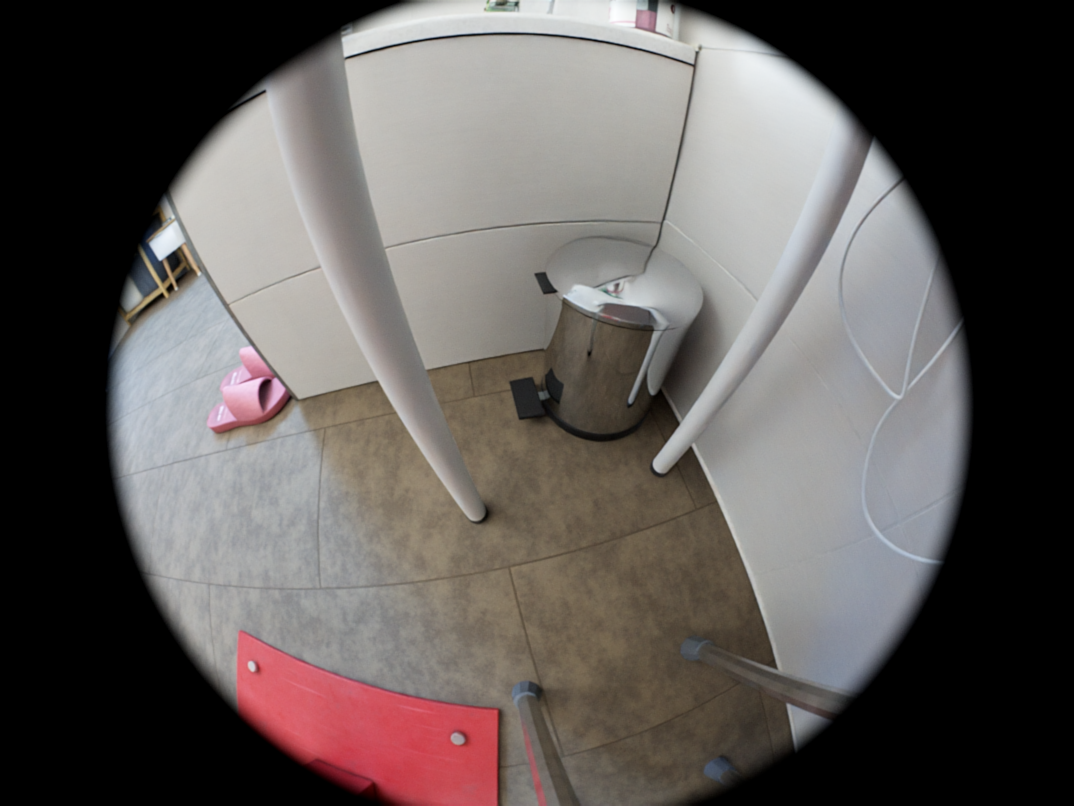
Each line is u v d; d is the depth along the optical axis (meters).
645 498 0.459
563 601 0.372
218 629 0.261
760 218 0.261
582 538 0.424
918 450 0.134
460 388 0.571
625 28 0.170
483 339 0.568
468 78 0.213
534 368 0.602
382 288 0.123
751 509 0.379
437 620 0.349
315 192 0.075
